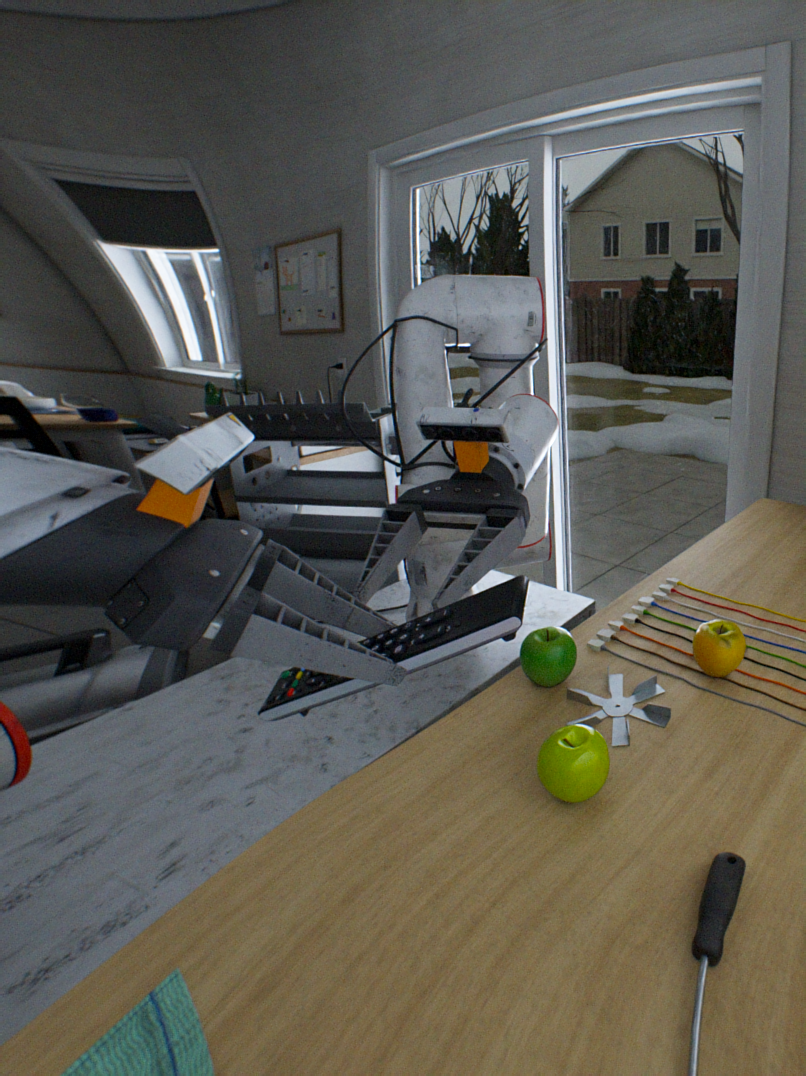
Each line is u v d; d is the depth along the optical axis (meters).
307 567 0.399
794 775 0.632
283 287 2.934
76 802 0.674
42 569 0.280
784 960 0.419
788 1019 0.392
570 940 0.429
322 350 2.828
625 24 1.575
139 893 0.571
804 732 0.704
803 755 0.664
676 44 1.514
